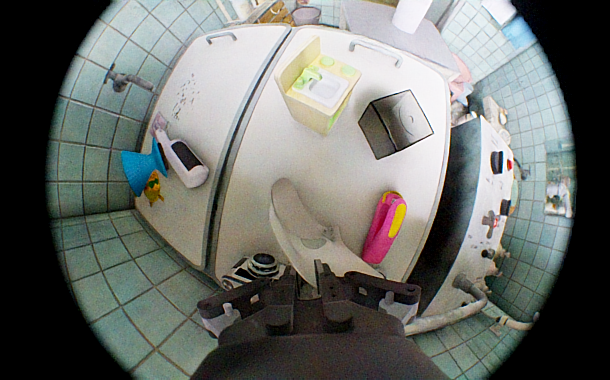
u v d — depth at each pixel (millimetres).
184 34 245
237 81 267
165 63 254
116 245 137
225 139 266
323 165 253
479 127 189
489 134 177
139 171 180
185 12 174
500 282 217
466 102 760
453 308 177
